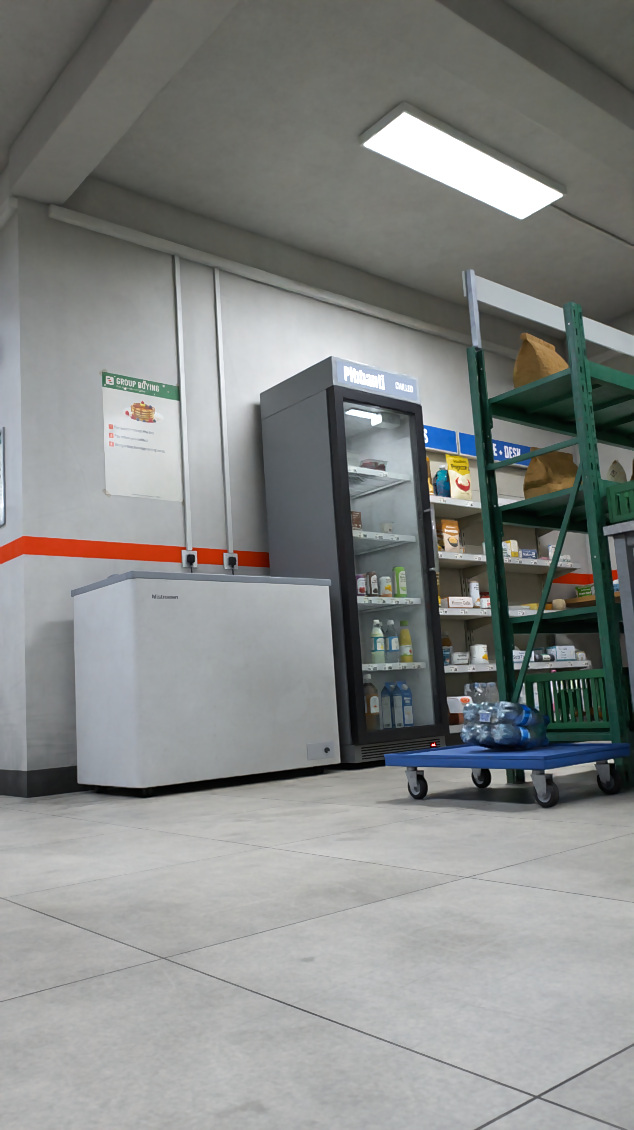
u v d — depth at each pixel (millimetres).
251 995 987
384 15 3109
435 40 3244
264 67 3605
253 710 3623
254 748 3598
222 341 4619
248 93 3753
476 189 4510
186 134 3994
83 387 4067
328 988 994
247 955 1146
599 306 6114
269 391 4592
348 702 4020
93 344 4134
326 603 3960
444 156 4215
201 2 2974
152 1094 750
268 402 4595
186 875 1720
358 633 4038
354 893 1467
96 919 1401
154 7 2982
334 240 5003
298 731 3752
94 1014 959
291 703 3751
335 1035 854
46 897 1597
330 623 3960
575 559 6336
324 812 2540
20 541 3796
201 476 4404
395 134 4025
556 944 1106
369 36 3473
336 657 4085
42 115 3698
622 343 3905
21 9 3230
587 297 5959
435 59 3342
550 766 2307
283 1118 691
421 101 3875
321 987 999
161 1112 715
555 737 2862
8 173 4114
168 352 4394
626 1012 865
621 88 3838
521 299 3462
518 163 4363
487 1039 820
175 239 4529
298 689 3786
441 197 4638
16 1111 734
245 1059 811
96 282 4196
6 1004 1012
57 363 4003
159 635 3403
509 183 4476
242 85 3702
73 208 4179
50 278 4046
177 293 4465
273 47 3498
